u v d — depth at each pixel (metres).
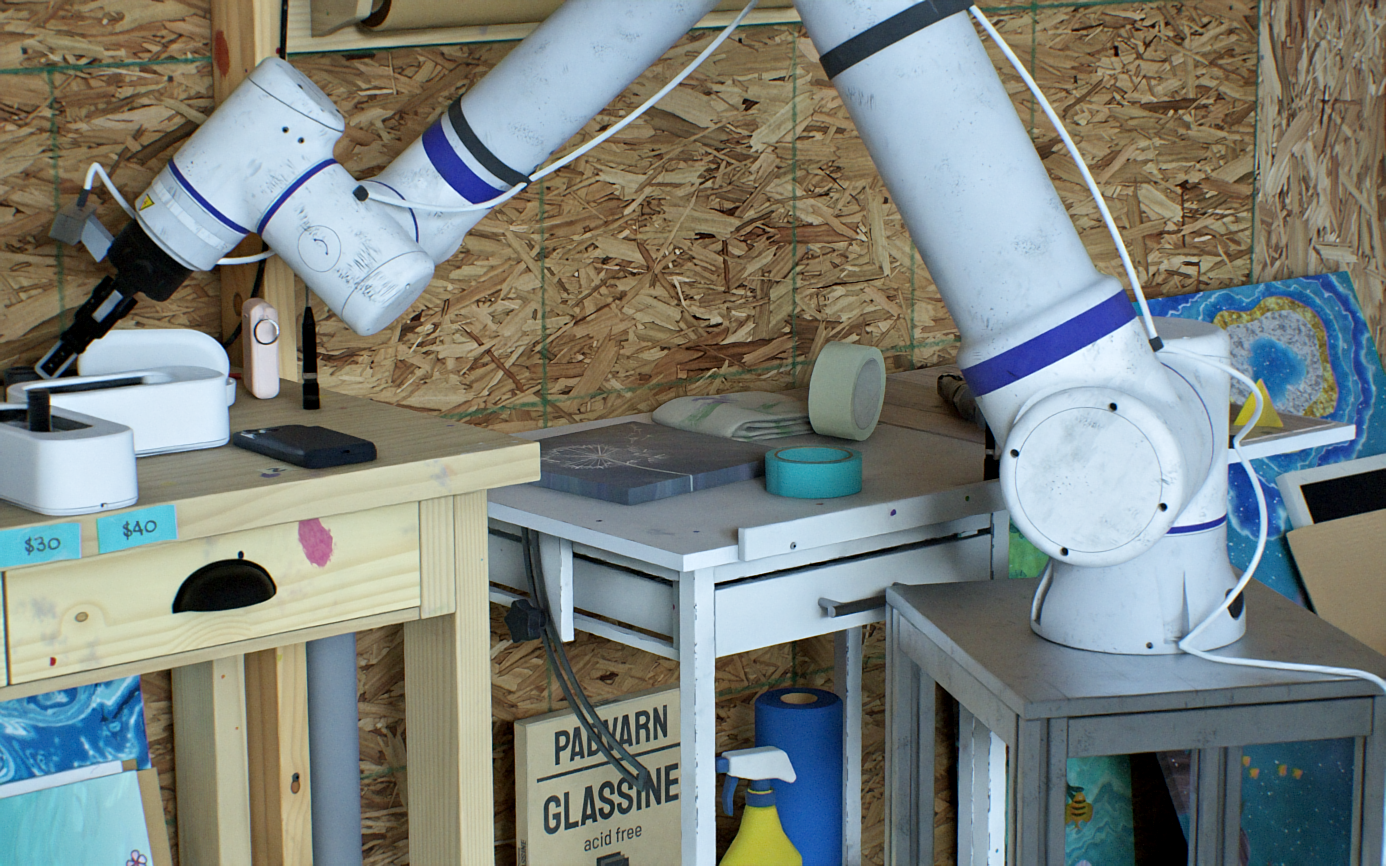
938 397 3.746
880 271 3.958
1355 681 2.789
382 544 2.847
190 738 3.336
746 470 3.304
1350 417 4.407
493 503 3.209
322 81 3.399
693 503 3.198
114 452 2.623
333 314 3.454
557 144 3.003
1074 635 2.892
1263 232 4.405
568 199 3.632
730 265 3.801
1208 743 2.772
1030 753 2.734
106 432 2.632
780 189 3.833
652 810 3.618
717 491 3.253
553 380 3.659
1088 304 2.689
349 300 2.903
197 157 2.918
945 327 4.044
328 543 2.810
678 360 3.773
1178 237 4.296
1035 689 2.763
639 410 3.747
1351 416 4.409
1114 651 2.874
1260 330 4.361
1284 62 4.378
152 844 3.314
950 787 4.181
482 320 3.582
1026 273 2.692
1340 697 2.797
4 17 3.154
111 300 2.934
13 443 2.635
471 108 2.991
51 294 3.234
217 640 2.752
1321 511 4.268
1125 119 4.195
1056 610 2.908
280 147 2.907
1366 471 4.355
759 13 3.745
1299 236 4.455
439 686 2.953
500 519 3.203
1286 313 4.403
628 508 3.177
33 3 3.171
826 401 3.464
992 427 2.750
